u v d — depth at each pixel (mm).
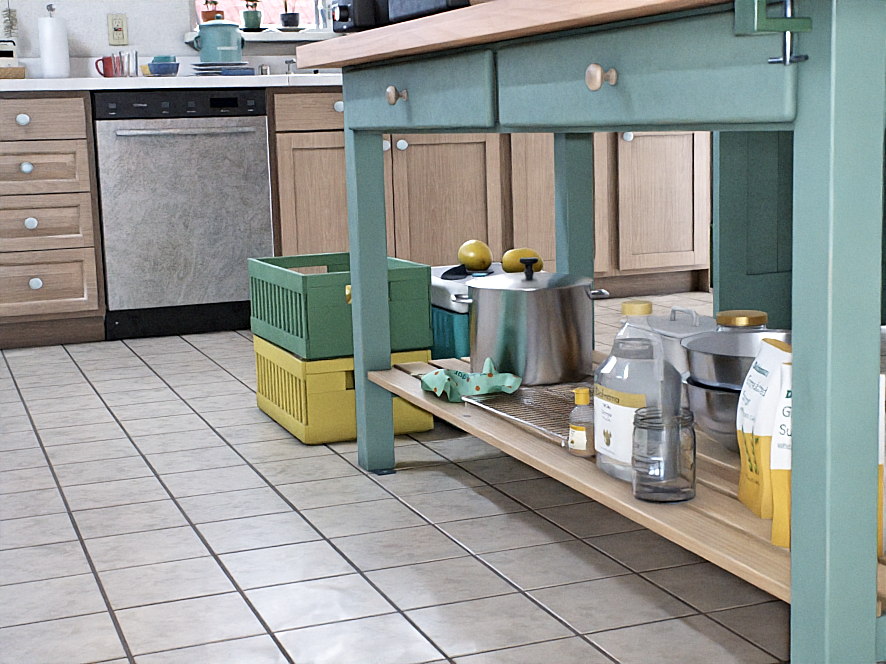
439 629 2007
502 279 2723
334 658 1911
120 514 2662
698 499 1857
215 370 4216
